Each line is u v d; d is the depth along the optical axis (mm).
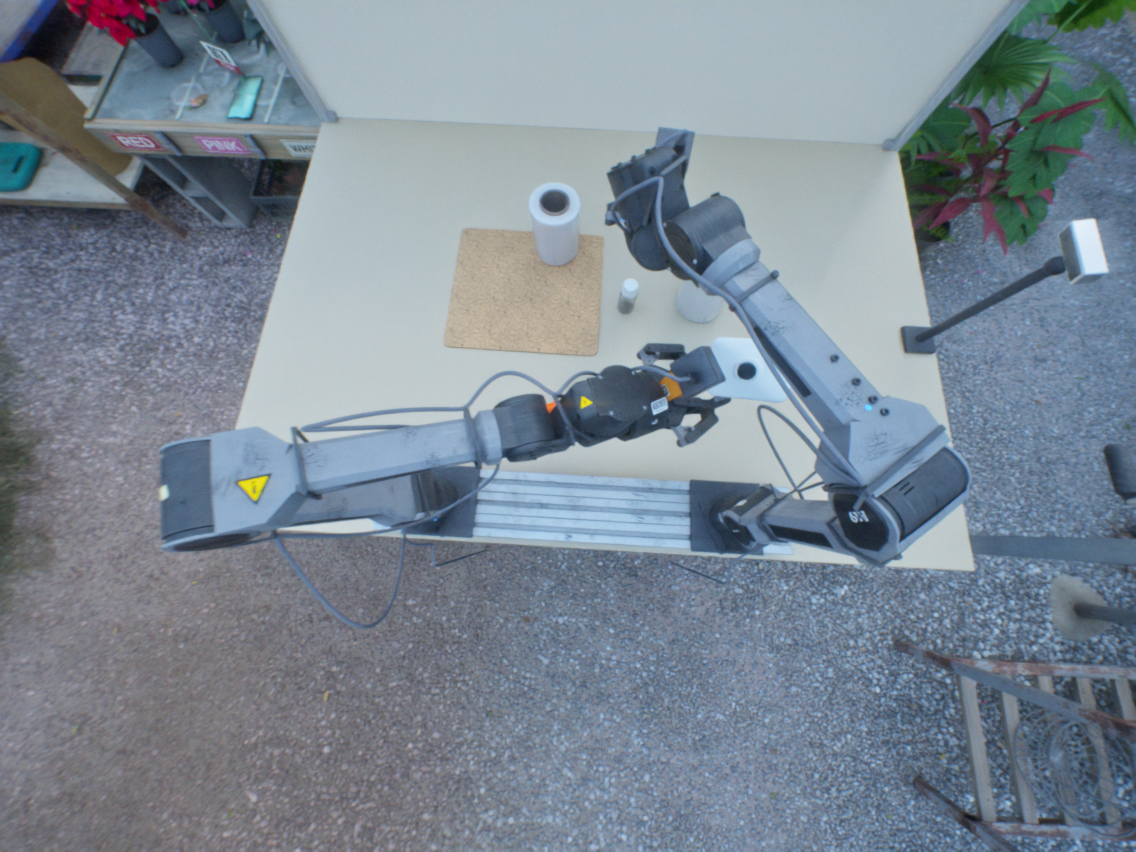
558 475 741
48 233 1762
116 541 1432
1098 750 1118
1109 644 1359
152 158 1447
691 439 475
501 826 1228
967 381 1603
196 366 1599
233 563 1415
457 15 786
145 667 1332
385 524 549
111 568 1409
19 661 1333
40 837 1210
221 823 1222
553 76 886
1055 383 1604
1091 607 1338
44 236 1755
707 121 964
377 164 970
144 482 1487
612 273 896
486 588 1398
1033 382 1605
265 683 1323
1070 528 1458
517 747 1277
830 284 892
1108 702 1318
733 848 1216
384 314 868
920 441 304
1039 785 1259
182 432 1534
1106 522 1467
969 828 1077
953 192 1419
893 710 1311
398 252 907
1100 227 1796
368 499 502
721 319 868
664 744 1283
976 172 1356
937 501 302
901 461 297
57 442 1519
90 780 1250
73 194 1544
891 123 940
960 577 1415
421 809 1238
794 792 1253
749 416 814
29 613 1370
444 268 897
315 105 965
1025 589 1407
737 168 971
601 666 1339
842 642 1361
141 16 1157
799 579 1413
